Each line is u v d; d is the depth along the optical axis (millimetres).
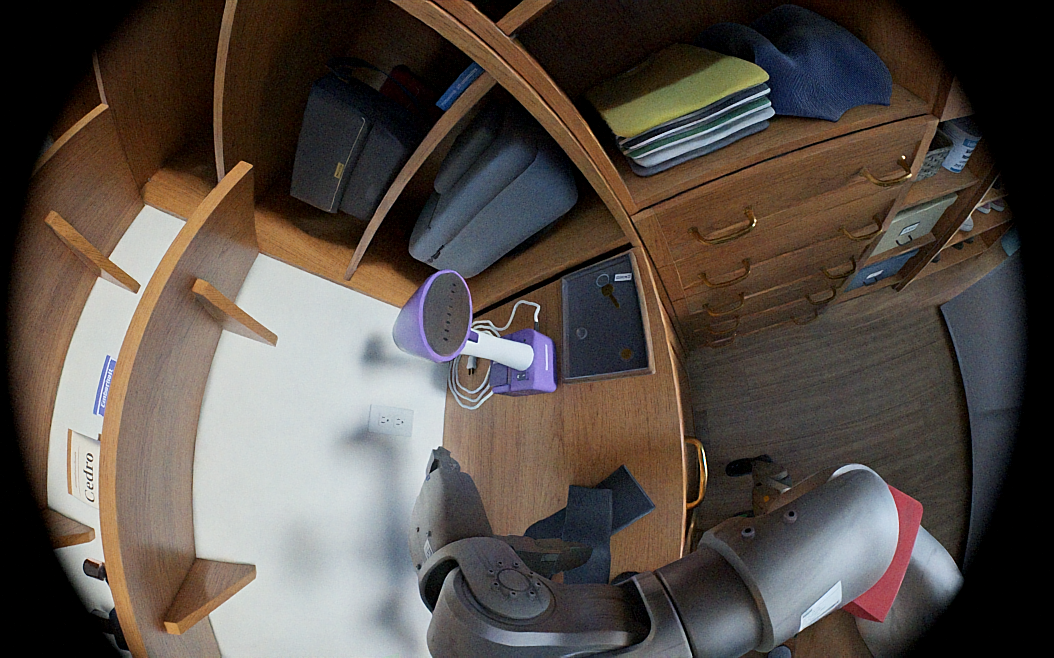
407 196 681
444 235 439
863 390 357
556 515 322
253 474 254
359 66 186
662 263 417
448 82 365
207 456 194
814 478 58
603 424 337
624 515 257
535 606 59
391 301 580
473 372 585
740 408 751
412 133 257
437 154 552
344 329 488
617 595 67
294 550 248
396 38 244
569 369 400
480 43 123
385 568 363
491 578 70
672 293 513
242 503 215
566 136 218
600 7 194
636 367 322
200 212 124
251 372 308
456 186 380
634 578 69
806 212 216
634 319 346
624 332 352
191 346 170
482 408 532
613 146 386
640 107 233
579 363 391
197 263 145
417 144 275
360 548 349
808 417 522
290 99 210
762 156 185
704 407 867
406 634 296
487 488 446
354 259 427
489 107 333
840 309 489
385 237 601
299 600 195
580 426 361
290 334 388
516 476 409
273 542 225
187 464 146
